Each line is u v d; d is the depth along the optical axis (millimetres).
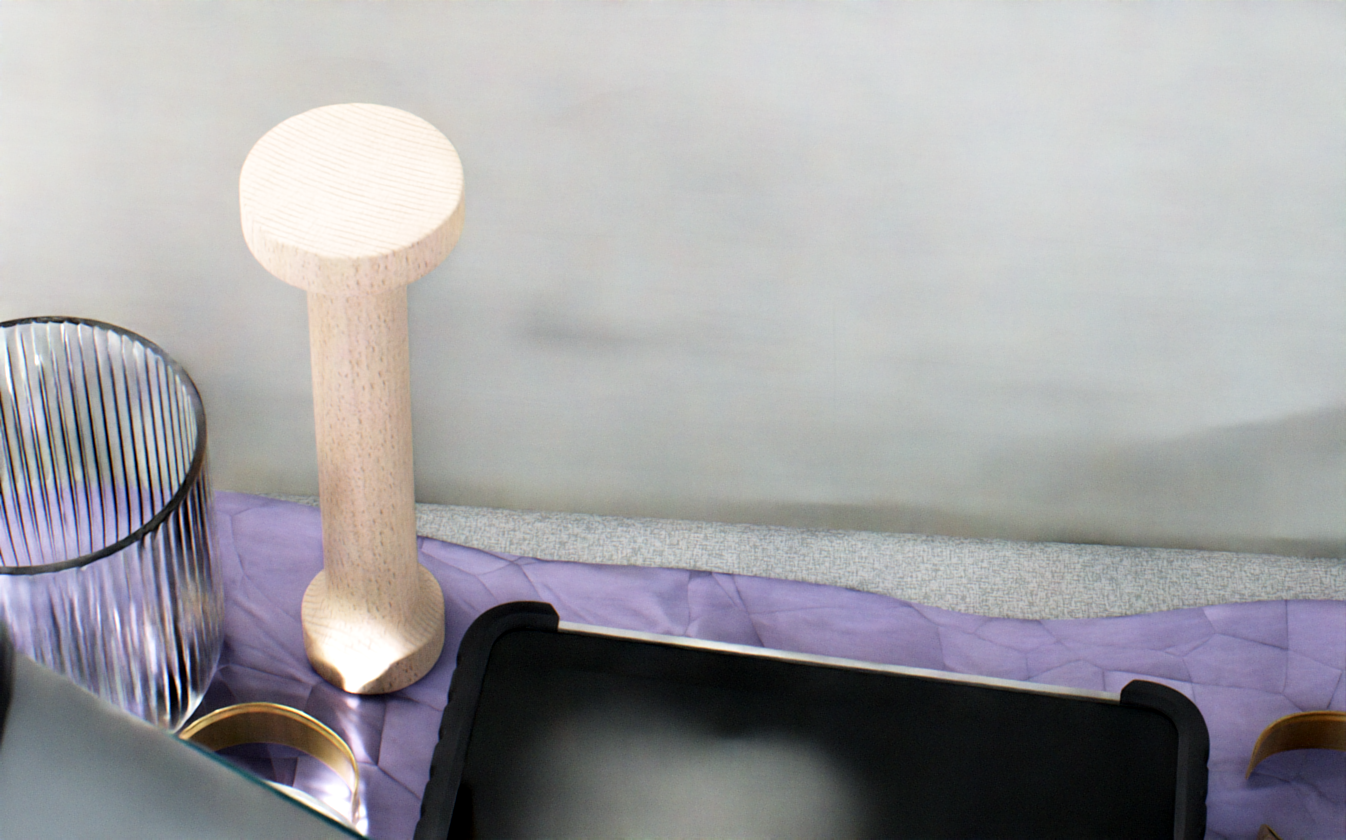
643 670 960
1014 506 1097
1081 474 1087
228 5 939
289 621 999
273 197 858
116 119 968
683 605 1023
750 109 972
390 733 973
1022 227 1008
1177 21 954
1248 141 987
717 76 963
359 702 980
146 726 313
